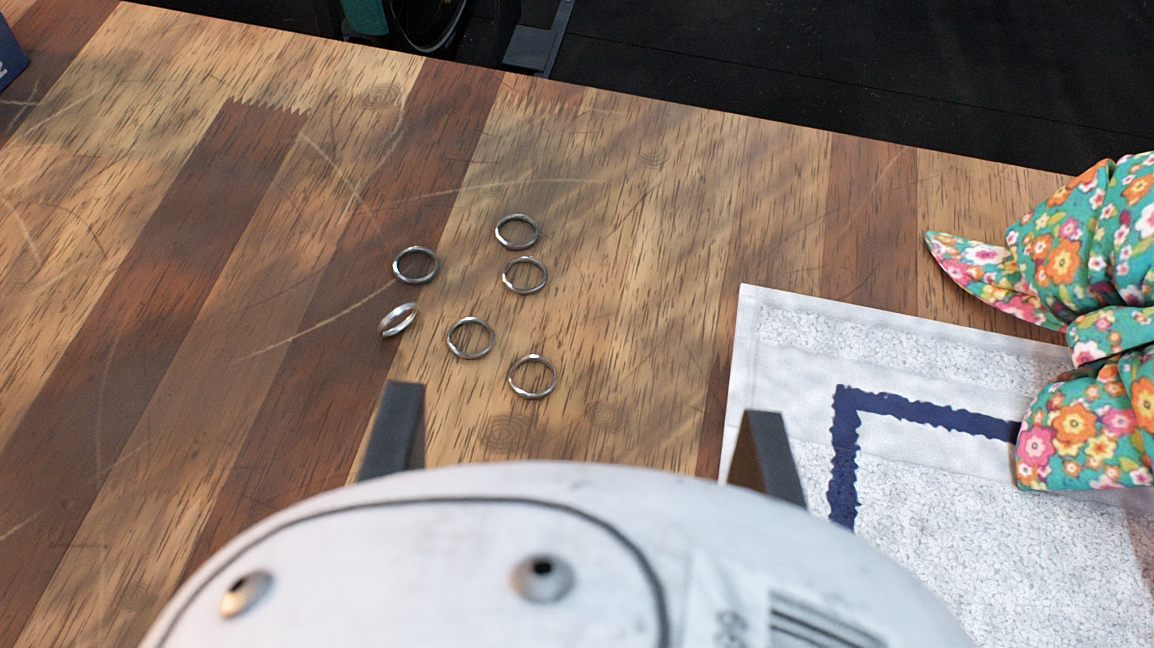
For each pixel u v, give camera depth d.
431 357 0.357
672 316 0.375
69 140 0.413
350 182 0.407
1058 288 0.330
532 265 0.386
